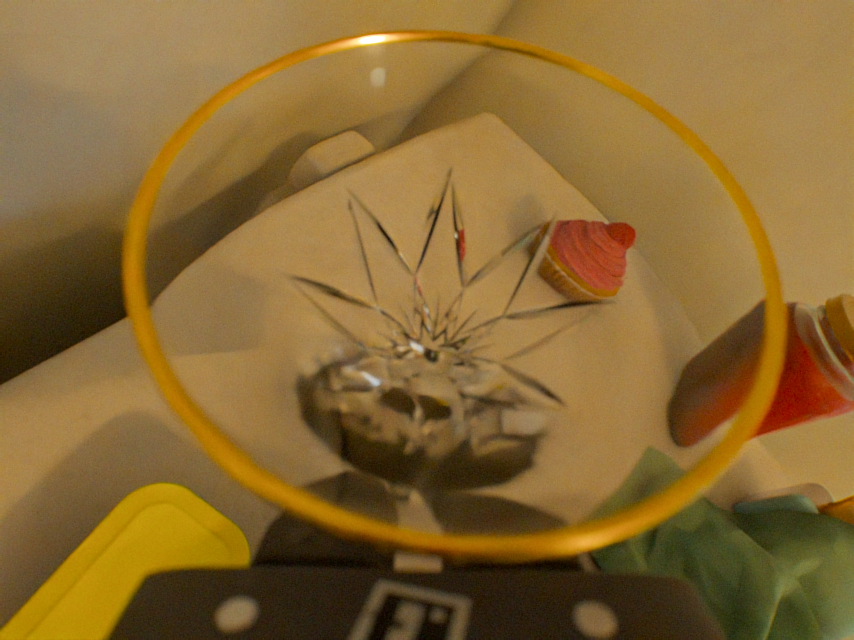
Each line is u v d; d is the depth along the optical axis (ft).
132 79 0.784
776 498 1.285
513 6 1.687
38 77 0.662
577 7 1.578
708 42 1.429
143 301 0.247
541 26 1.669
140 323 0.237
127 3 0.670
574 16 1.596
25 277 0.982
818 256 1.538
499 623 0.240
